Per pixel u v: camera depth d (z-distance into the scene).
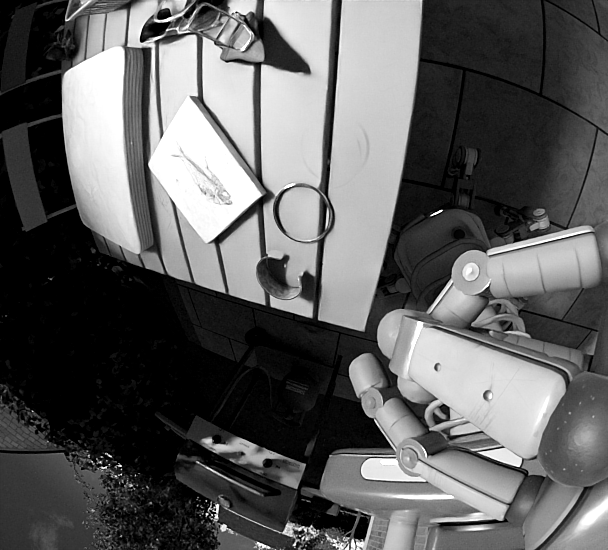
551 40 0.280
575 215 0.594
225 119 0.212
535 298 0.849
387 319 0.083
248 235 0.291
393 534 0.235
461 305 0.077
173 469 2.685
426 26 0.458
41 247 0.981
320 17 0.130
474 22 0.383
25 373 0.862
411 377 0.057
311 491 0.835
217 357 2.164
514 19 0.304
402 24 0.117
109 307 1.675
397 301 1.128
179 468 0.855
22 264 0.851
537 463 0.101
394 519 0.221
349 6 0.118
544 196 0.625
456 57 0.492
